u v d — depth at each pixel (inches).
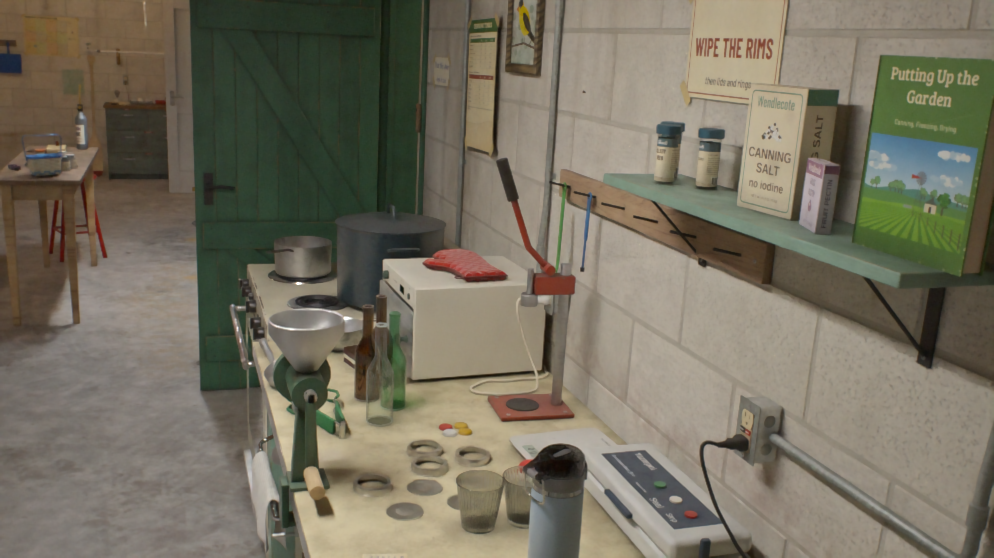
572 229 93.64
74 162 224.98
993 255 45.50
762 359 63.79
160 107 420.03
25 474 145.25
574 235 93.22
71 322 219.67
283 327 70.92
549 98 98.12
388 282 101.58
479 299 94.52
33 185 208.56
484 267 97.53
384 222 114.62
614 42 83.40
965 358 47.32
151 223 334.20
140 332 215.20
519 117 106.95
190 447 157.67
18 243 293.87
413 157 184.00
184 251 295.16
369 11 171.97
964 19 46.68
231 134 171.31
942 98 42.69
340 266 116.47
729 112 66.57
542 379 97.60
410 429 83.30
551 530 55.59
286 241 132.87
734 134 66.06
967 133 41.41
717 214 56.08
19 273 259.40
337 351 102.58
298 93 173.08
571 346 94.83
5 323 216.39
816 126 53.37
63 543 126.65
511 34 106.88
